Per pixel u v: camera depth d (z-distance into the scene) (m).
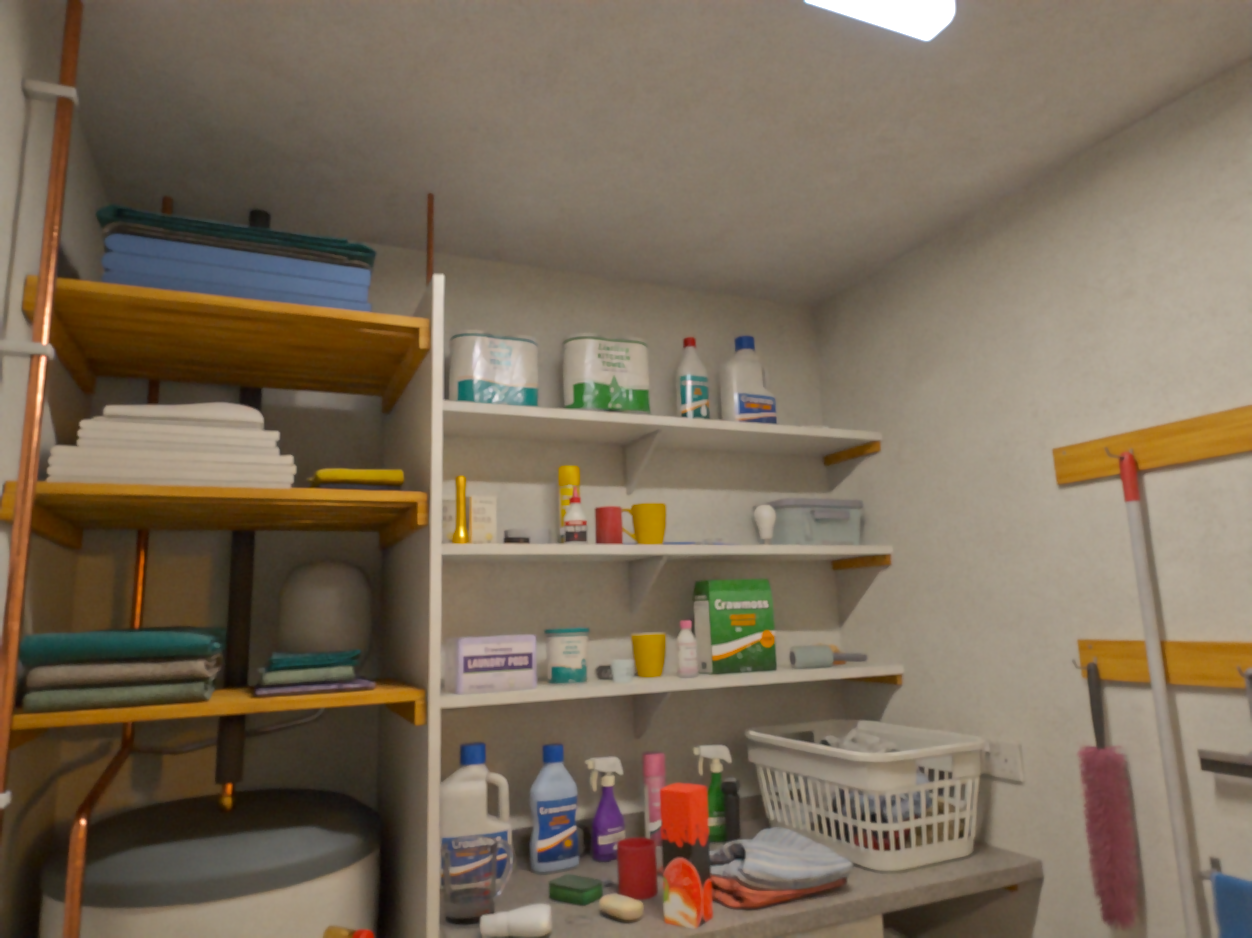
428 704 1.369
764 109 1.594
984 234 2.027
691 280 2.405
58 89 1.219
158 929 1.215
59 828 1.632
